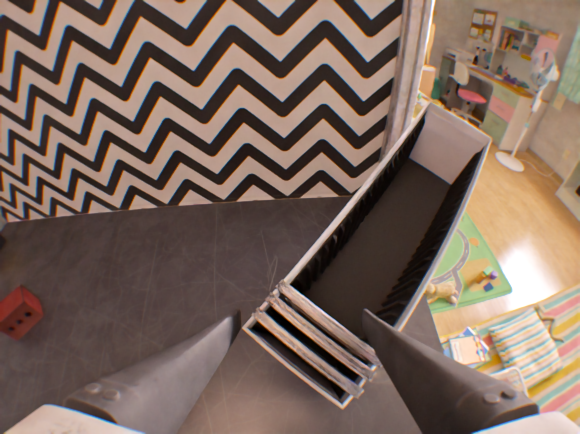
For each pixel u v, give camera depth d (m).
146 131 0.364
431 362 0.074
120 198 0.460
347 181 0.464
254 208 0.471
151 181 0.437
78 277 0.363
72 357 0.265
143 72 0.295
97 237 0.430
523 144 2.404
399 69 0.306
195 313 0.329
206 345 0.104
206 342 0.105
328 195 0.487
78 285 0.352
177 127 0.367
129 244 0.416
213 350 0.112
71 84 0.282
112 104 0.321
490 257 1.422
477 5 2.559
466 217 1.683
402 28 0.265
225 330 0.133
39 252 0.401
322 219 0.448
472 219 1.673
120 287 0.353
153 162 0.408
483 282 1.300
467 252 1.464
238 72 0.315
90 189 0.435
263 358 0.287
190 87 0.323
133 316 0.320
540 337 0.915
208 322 0.320
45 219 0.475
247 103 0.350
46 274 0.363
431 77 1.945
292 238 0.419
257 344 0.300
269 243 0.413
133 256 0.397
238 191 0.469
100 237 0.429
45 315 0.305
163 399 0.062
